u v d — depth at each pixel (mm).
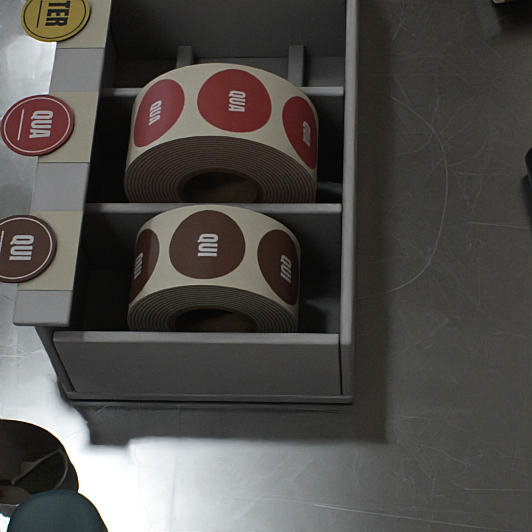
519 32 529
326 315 466
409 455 444
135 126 448
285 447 448
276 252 426
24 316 414
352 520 434
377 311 472
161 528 437
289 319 428
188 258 416
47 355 472
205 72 438
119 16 507
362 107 516
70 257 423
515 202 490
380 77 523
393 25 535
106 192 498
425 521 432
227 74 437
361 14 539
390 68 525
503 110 511
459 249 482
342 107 470
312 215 442
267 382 442
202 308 424
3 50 544
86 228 456
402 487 439
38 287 419
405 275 478
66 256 424
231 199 466
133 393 456
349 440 448
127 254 470
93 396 459
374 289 476
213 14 503
